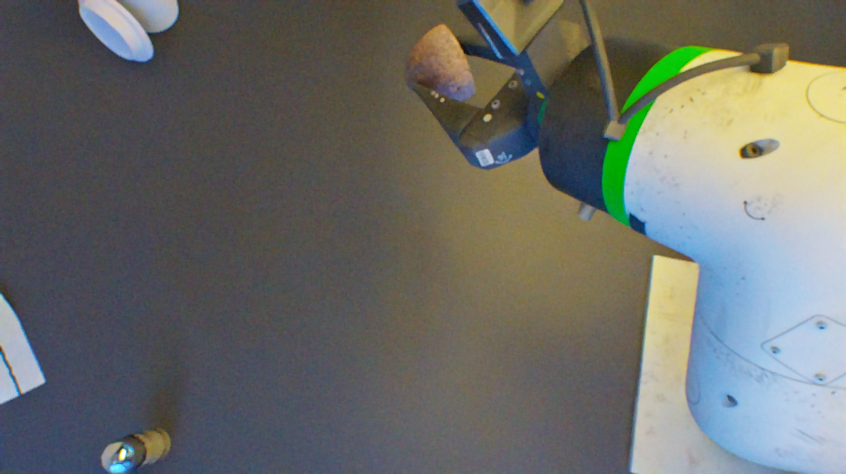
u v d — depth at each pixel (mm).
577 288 775
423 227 786
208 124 806
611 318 768
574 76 317
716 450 724
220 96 816
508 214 793
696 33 860
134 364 736
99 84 813
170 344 743
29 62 816
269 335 749
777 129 237
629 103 287
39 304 748
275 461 717
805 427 290
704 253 277
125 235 770
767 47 253
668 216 279
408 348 751
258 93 818
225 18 841
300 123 811
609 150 294
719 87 262
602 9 864
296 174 795
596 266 782
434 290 768
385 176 799
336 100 820
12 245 763
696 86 268
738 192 245
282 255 771
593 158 306
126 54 798
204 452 717
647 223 296
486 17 302
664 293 763
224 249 770
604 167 299
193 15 840
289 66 829
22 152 789
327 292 763
